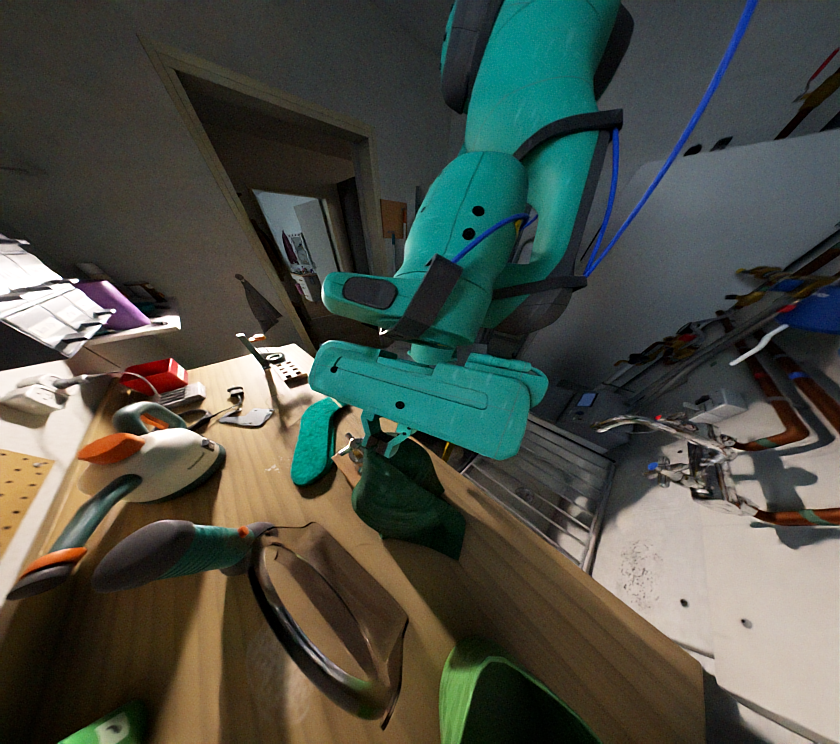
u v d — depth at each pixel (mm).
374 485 195
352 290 115
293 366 690
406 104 1182
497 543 284
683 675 196
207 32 709
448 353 643
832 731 140
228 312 1212
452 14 213
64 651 209
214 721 178
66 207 727
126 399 551
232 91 809
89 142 689
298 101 921
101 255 828
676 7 760
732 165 580
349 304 118
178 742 171
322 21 843
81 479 276
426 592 244
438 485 334
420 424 147
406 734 173
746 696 175
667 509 369
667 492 395
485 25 187
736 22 711
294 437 444
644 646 210
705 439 275
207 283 1080
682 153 906
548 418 776
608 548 412
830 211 529
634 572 335
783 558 214
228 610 232
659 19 790
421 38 1051
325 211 2732
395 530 256
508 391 125
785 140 519
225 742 170
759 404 366
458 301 128
